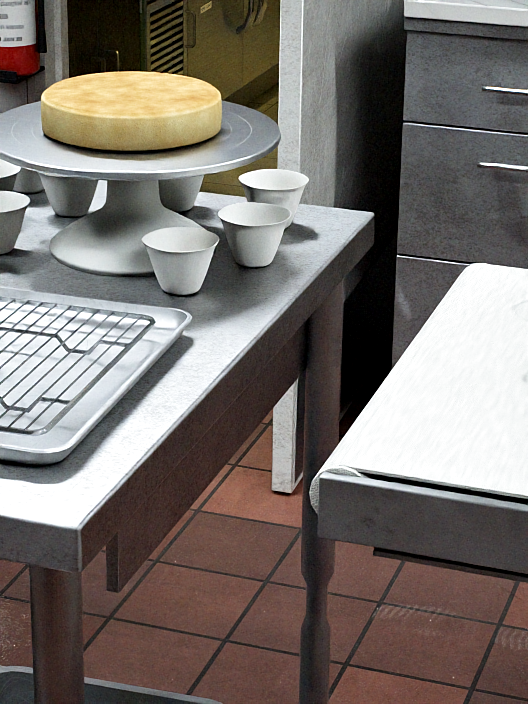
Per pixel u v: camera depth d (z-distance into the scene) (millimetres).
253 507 3266
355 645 2835
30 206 1977
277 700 2688
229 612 2922
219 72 5421
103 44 4567
